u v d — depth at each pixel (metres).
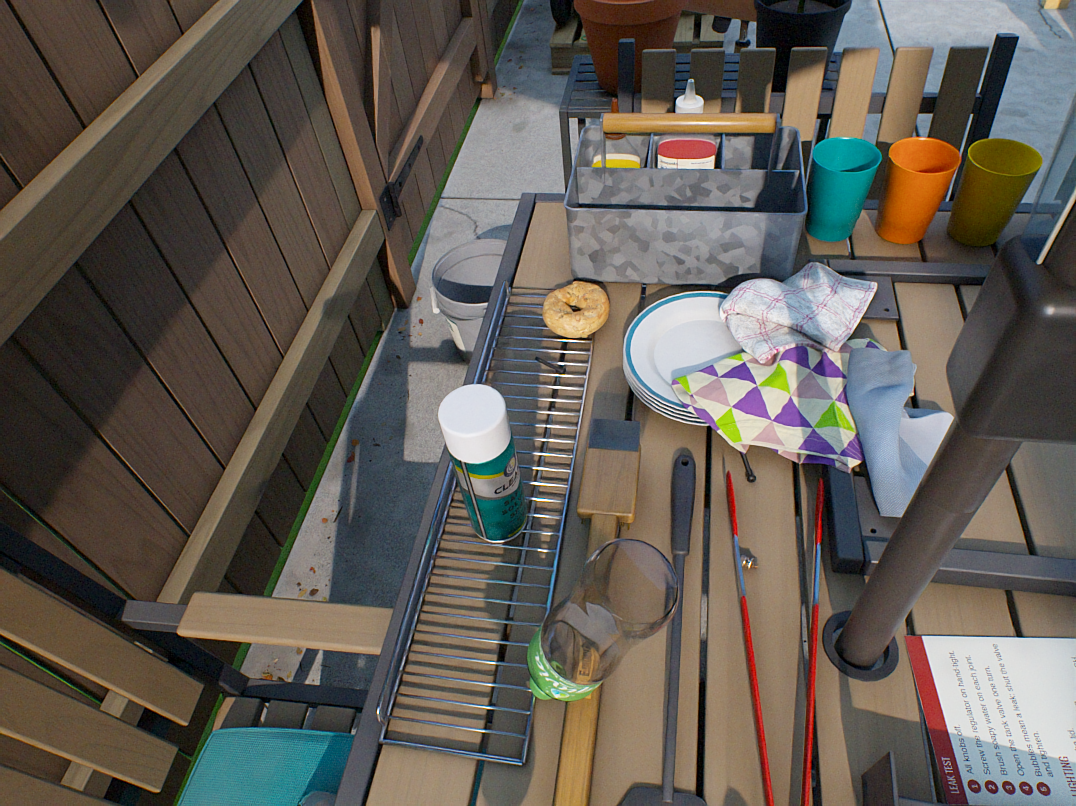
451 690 0.692
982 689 0.651
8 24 0.878
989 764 0.612
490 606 0.742
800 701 0.659
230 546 1.330
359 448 1.808
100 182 0.981
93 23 1.002
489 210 2.400
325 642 0.784
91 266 1.026
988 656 0.668
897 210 1.001
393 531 1.647
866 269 0.970
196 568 1.237
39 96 0.927
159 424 1.184
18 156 0.903
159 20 1.124
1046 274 0.343
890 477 0.736
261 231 1.432
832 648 0.684
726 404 0.826
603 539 0.738
